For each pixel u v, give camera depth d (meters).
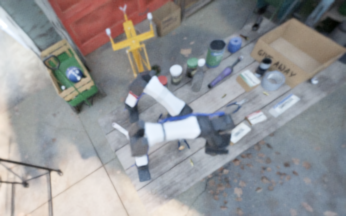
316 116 1.597
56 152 1.998
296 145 1.540
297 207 1.373
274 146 1.572
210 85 0.982
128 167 0.930
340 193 1.353
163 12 2.314
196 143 0.907
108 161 1.831
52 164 1.949
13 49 2.923
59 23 1.890
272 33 0.957
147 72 0.627
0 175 2.030
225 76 1.022
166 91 0.633
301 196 1.395
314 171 1.441
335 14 1.681
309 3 2.088
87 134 2.007
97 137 1.967
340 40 1.364
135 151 0.509
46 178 1.899
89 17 2.127
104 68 2.347
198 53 2.132
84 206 1.704
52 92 2.369
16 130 2.240
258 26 1.058
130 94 0.790
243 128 0.843
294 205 1.382
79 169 1.862
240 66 1.028
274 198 1.425
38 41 1.943
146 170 0.895
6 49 2.962
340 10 1.658
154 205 0.834
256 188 1.474
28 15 1.712
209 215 1.469
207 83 1.028
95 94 2.064
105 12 2.181
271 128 0.862
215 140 0.603
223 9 2.326
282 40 1.033
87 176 1.814
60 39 2.048
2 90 2.581
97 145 1.928
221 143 0.624
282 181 1.458
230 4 2.335
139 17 2.471
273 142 1.586
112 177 1.758
